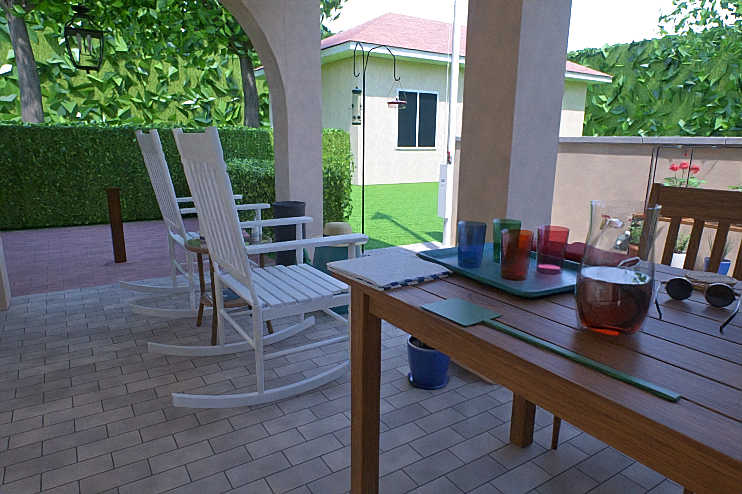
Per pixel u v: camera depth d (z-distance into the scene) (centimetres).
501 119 196.2
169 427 181.0
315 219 403.7
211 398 184.2
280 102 378.2
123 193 606.7
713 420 57.8
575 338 81.5
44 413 189.0
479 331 83.9
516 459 165.3
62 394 203.1
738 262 155.7
